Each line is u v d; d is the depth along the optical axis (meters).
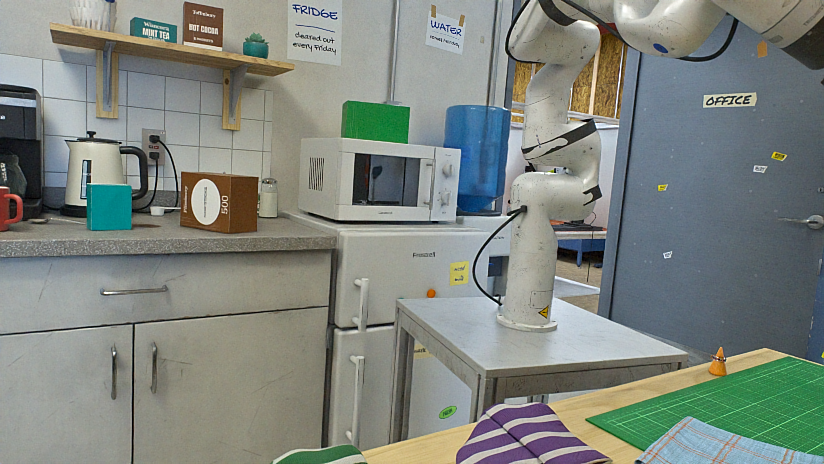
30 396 1.150
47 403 1.169
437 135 2.333
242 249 1.322
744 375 0.889
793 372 0.922
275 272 1.407
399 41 2.170
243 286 1.366
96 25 1.473
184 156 1.789
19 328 1.123
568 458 0.572
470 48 2.363
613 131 4.244
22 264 1.110
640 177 3.000
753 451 0.622
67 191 1.483
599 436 0.648
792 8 0.547
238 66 1.718
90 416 1.218
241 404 1.407
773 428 0.697
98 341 1.206
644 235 2.981
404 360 1.218
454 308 1.176
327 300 1.500
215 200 1.363
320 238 1.430
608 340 1.020
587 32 0.958
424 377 1.707
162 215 1.632
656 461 0.581
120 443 1.261
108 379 1.228
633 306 3.041
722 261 2.622
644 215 2.980
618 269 3.182
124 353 1.238
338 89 2.057
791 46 0.573
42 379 1.158
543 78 1.019
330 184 1.679
